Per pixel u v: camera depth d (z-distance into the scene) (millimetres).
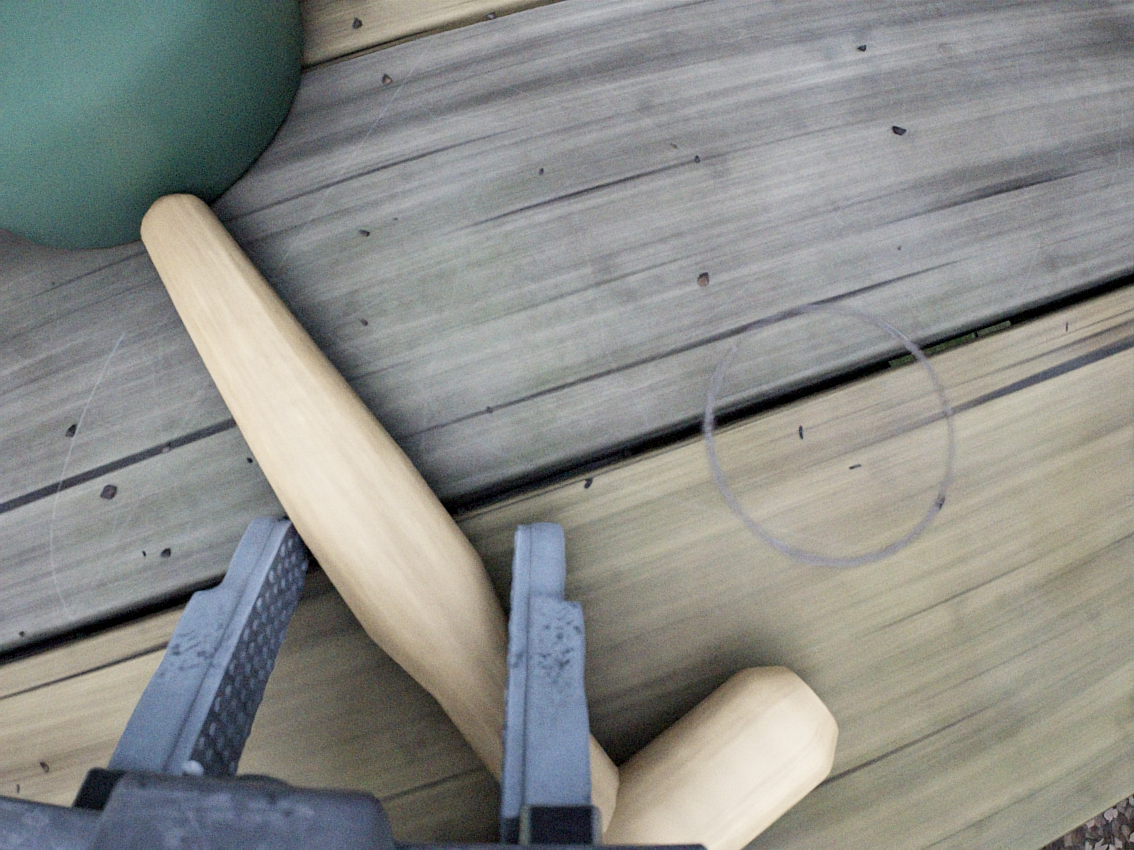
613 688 175
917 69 212
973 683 177
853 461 187
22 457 182
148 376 187
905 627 179
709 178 202
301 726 171
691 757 147
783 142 205
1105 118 213
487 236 197
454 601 150
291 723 171
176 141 162
